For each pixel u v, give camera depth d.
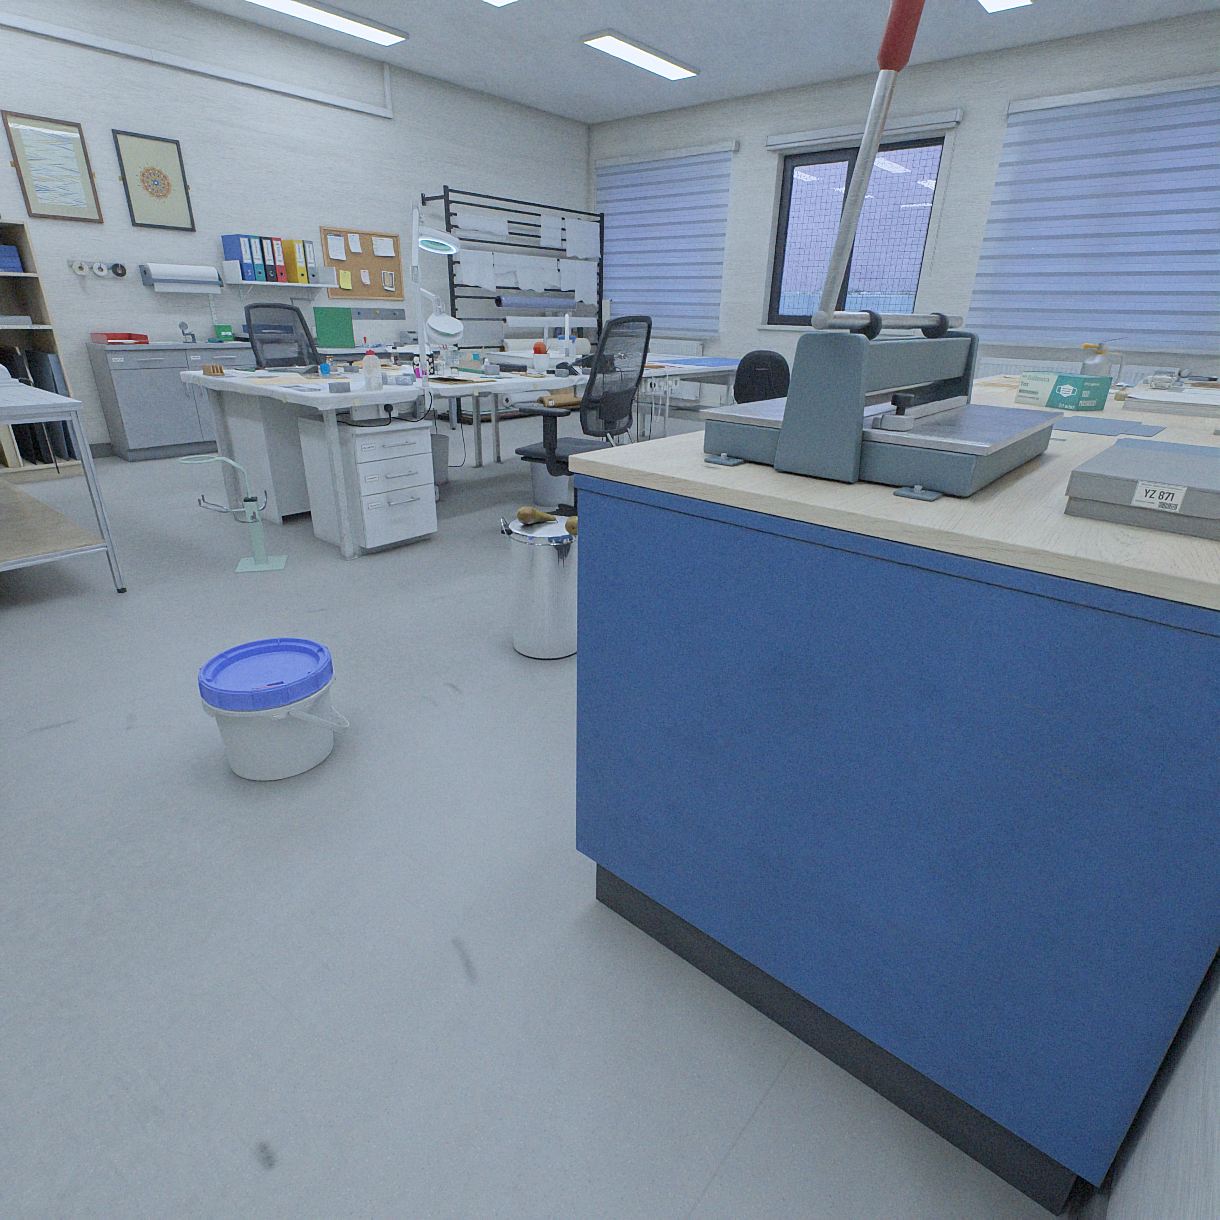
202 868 1.493
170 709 2.065
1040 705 0.759
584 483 1.095
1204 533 0.757
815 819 0.997
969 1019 0.927
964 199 5.801
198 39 5.028
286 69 5.493
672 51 5.593
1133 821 0.732
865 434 0.944
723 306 7.451
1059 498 0.912
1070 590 0.706
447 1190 0.962
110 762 1.824
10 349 4.464
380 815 1.660
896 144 6.111
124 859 1.511
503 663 2.381
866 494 0.907
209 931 1.345
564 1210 0.944
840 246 0.839
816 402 0.948
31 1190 0.951
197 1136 1.016
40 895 1.416
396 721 2.035
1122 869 0.753
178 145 5.090
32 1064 1.106
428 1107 1.060
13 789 1.716
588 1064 1.126
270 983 1.246
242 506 4.105
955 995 0.931
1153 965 0.760
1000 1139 0.973
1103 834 0.755
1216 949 0.717
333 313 5.780
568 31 5.245
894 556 0.812
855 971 1.029
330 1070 1.107
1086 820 0.762
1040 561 0.714
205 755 1.861
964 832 0.857
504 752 1.906
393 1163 0.990
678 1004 1.227
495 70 6.156
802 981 1.103
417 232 3.098
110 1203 0.939
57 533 2.828
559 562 2.278
